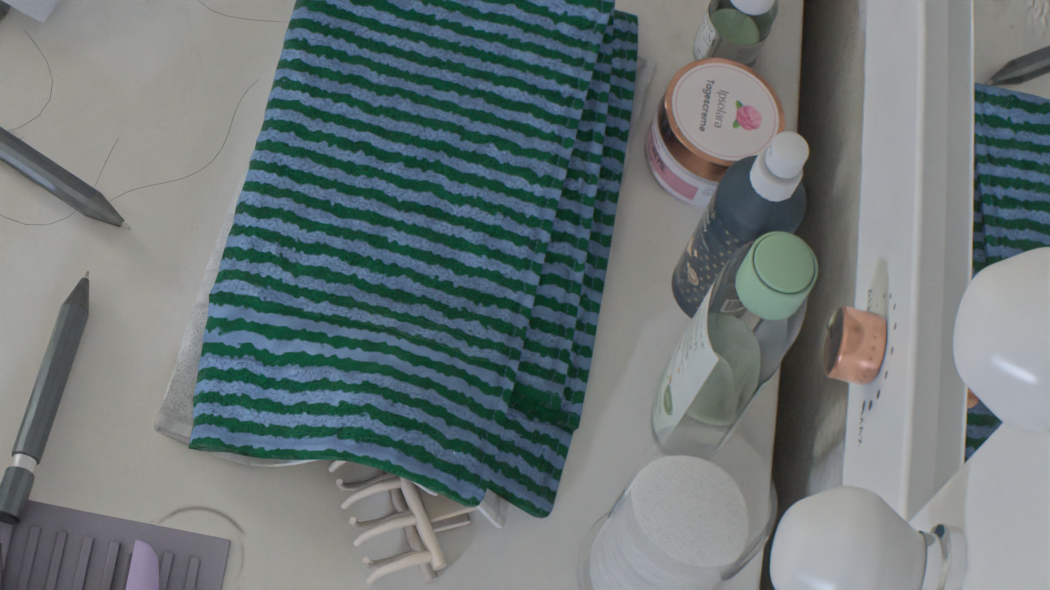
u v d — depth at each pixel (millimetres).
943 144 755
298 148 1025
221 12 1085
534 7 1058
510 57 1048
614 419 998
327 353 976
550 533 975
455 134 1030
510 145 1028
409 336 981
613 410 1000
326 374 971
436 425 954
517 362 982
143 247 1031
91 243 1032
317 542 973
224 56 1074
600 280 1015
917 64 771
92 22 1082
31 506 976
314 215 1011
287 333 984
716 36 1044
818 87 1125
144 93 1065
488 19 1057
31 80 1068
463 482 947
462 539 974
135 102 1063
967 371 488
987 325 479
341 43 1048
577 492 983
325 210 1012
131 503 980
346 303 992
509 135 1030
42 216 1038
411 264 1001
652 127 1036
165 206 1040
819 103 1116
